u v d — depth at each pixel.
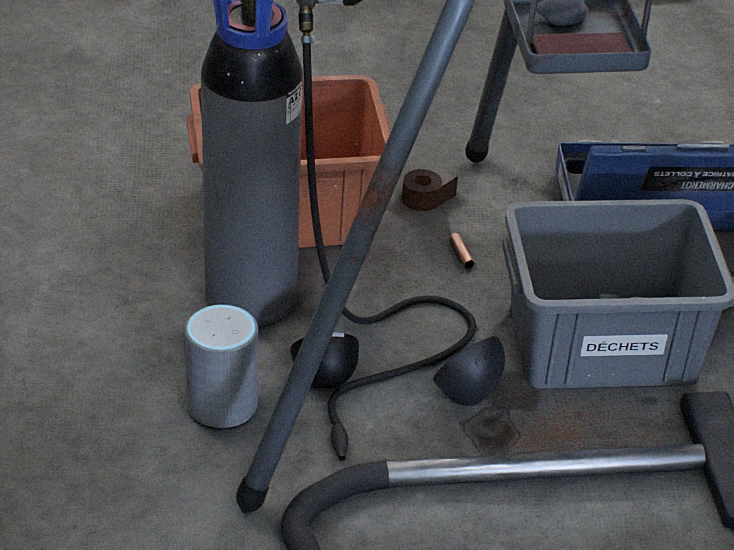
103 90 3.109
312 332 2.221
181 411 2.490
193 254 2.764
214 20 3.307
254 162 2.440
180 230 2.810
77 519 2.324
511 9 2.256
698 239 2.598
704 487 2.419
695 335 2.497
